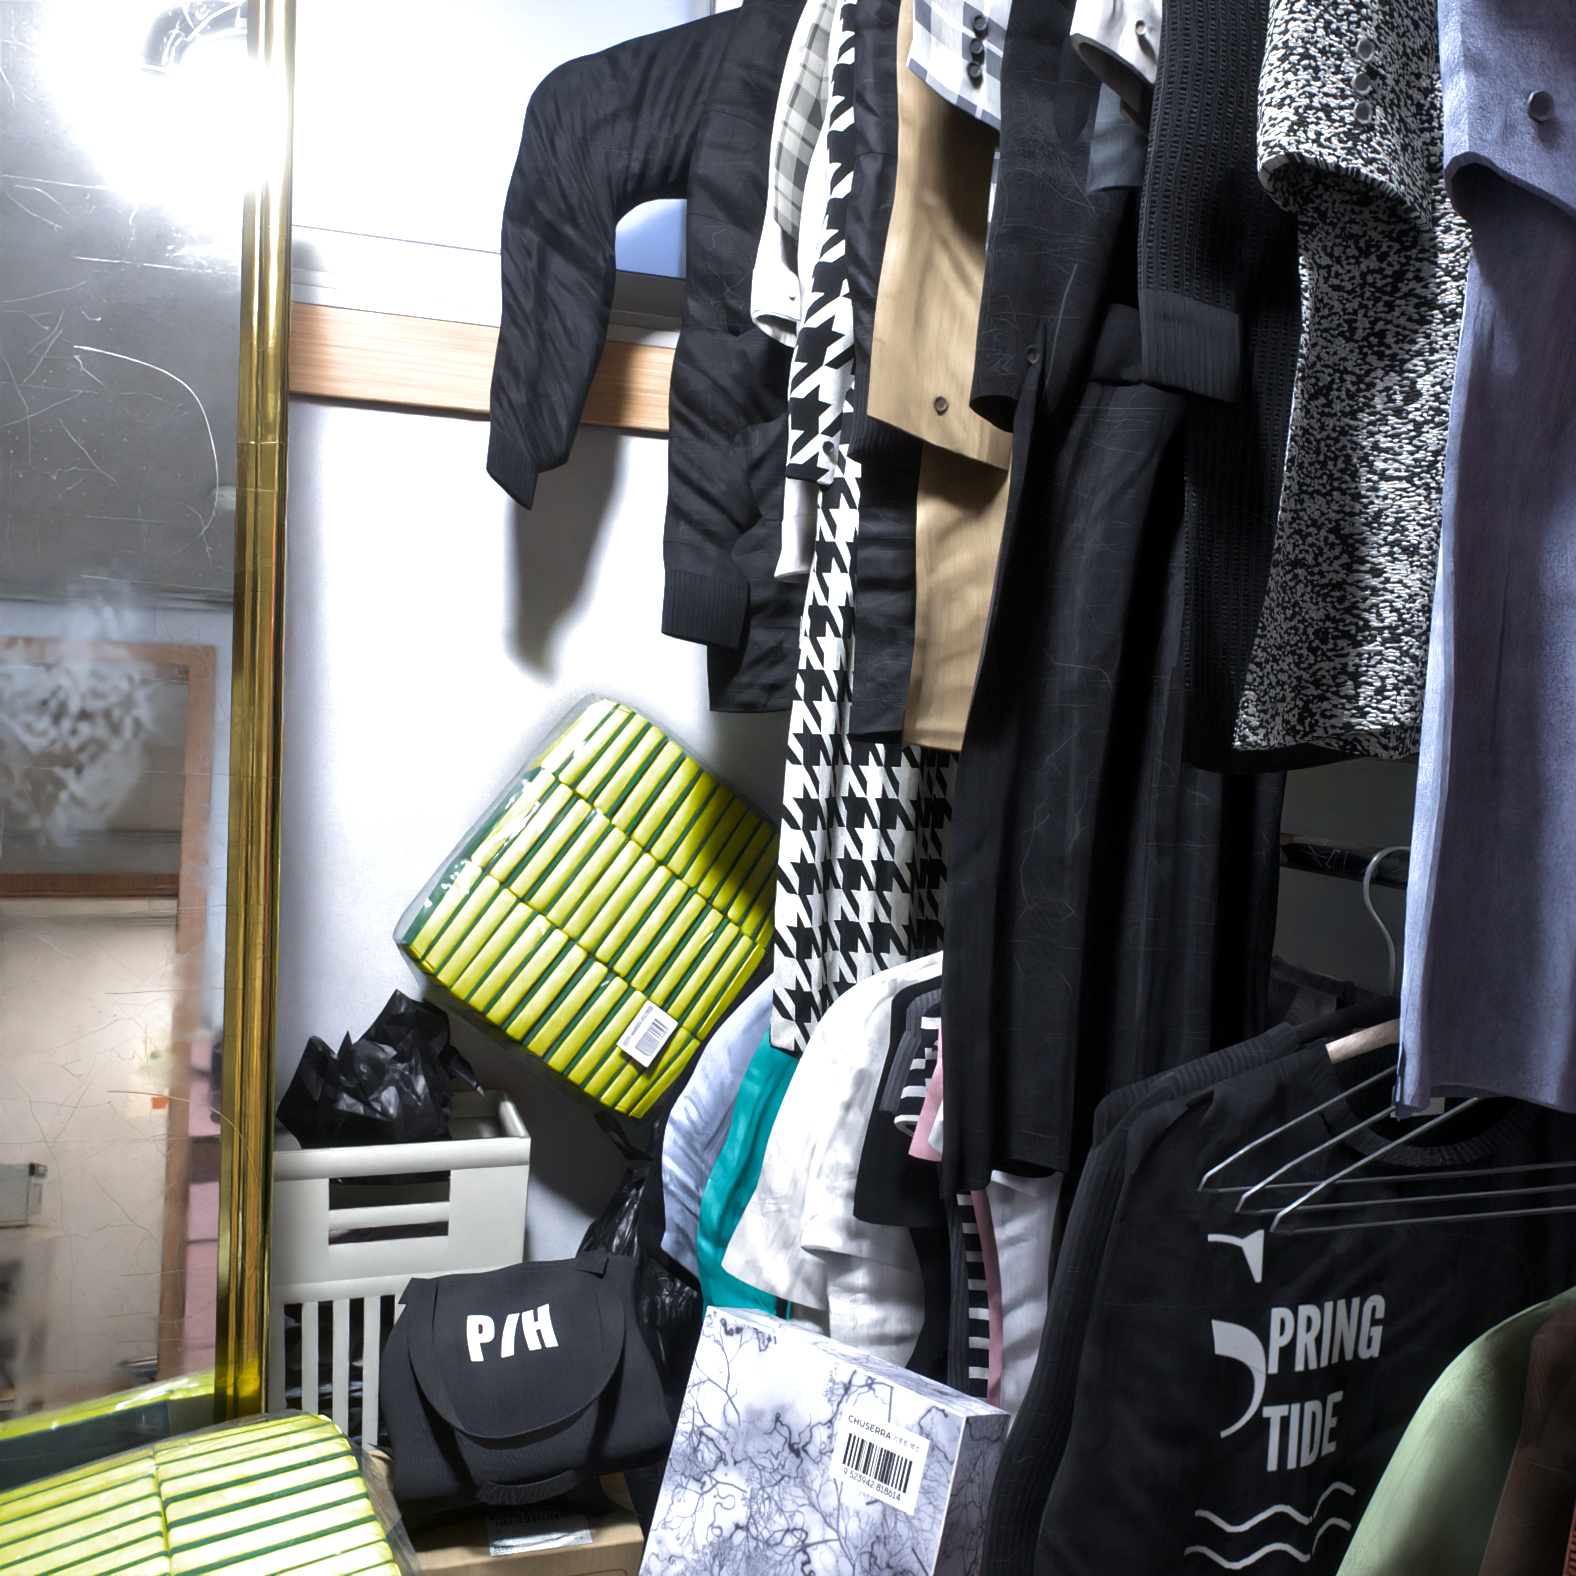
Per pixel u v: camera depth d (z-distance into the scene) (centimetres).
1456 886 56.2
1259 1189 76.2
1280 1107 84.7
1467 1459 58.6
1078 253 90.8
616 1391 116.8
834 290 119.9
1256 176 76.4
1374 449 75.2
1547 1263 92.3
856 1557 100.3
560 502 164.3
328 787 158.5
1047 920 94.7
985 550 106.8
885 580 112.5
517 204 144.5
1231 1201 84.0
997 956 94.8
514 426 144.5
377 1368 144.8
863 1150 116.2
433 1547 113.8
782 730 175.1
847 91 119.7
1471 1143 89.4
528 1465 112.7
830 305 119.8
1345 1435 89.1
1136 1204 82.1
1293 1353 86.0
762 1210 120.0
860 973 127.6
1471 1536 58.8
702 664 171.2
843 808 127.4
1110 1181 85.4
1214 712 79.8
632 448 166.5
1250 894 100.3
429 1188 162.9
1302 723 75.8
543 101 142.8
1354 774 139.0
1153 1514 83.8
